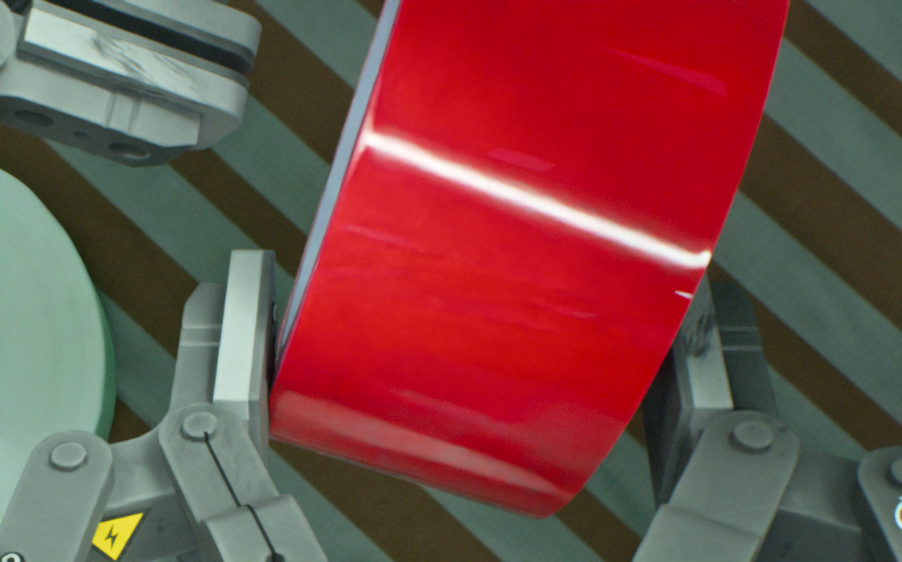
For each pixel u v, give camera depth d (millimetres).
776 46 199
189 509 203
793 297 516
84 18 221
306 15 535
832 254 515
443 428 227
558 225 203
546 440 222
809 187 517
